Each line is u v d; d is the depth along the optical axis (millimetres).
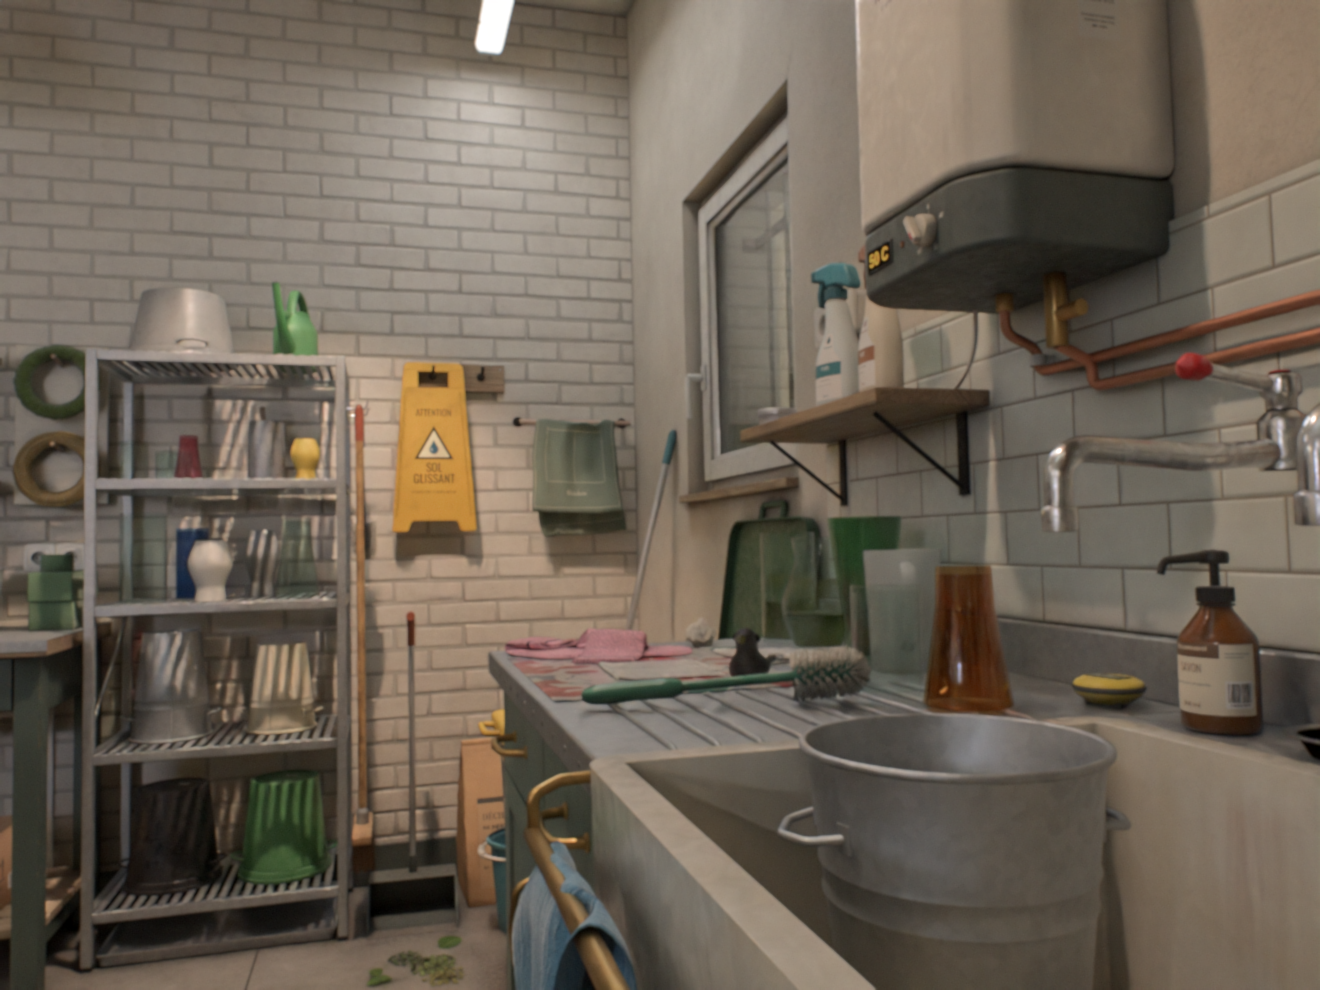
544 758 1302
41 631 2677
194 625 3072
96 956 2573
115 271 3064
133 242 3084
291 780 2859
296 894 2700
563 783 850
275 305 2828
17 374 2890
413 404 3225
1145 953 897
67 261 3030
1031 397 1332
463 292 3357
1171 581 1096
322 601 2759
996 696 1146
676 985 583
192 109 3152
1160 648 1081
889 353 1467
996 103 1056
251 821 2807
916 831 663
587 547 3428
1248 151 1007
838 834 710
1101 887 948
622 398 3493
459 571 3302
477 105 3405
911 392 1387
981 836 651
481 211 3390
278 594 3143
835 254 1929
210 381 3078
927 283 1208
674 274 2999
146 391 3070
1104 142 1074
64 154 3046
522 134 3445
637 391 3448
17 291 2989
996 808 649
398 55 3340
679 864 570
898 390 1382
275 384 3130
